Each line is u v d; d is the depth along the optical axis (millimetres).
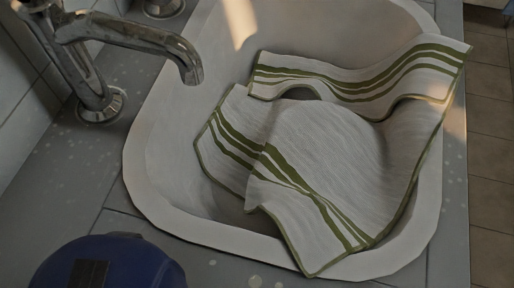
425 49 441
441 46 435
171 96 414
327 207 352
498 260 1169
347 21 541
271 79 599
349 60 583
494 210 1256
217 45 510
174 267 243
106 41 287
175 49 280
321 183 403
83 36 289
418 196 351
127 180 354
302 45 588
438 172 365
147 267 213
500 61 1615
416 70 431
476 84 1544
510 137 1411
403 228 336
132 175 357
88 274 200
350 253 320
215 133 524
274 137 430
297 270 314
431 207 346
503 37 1693
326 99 556
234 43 556
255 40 580
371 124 498
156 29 281
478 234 1211
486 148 1383
